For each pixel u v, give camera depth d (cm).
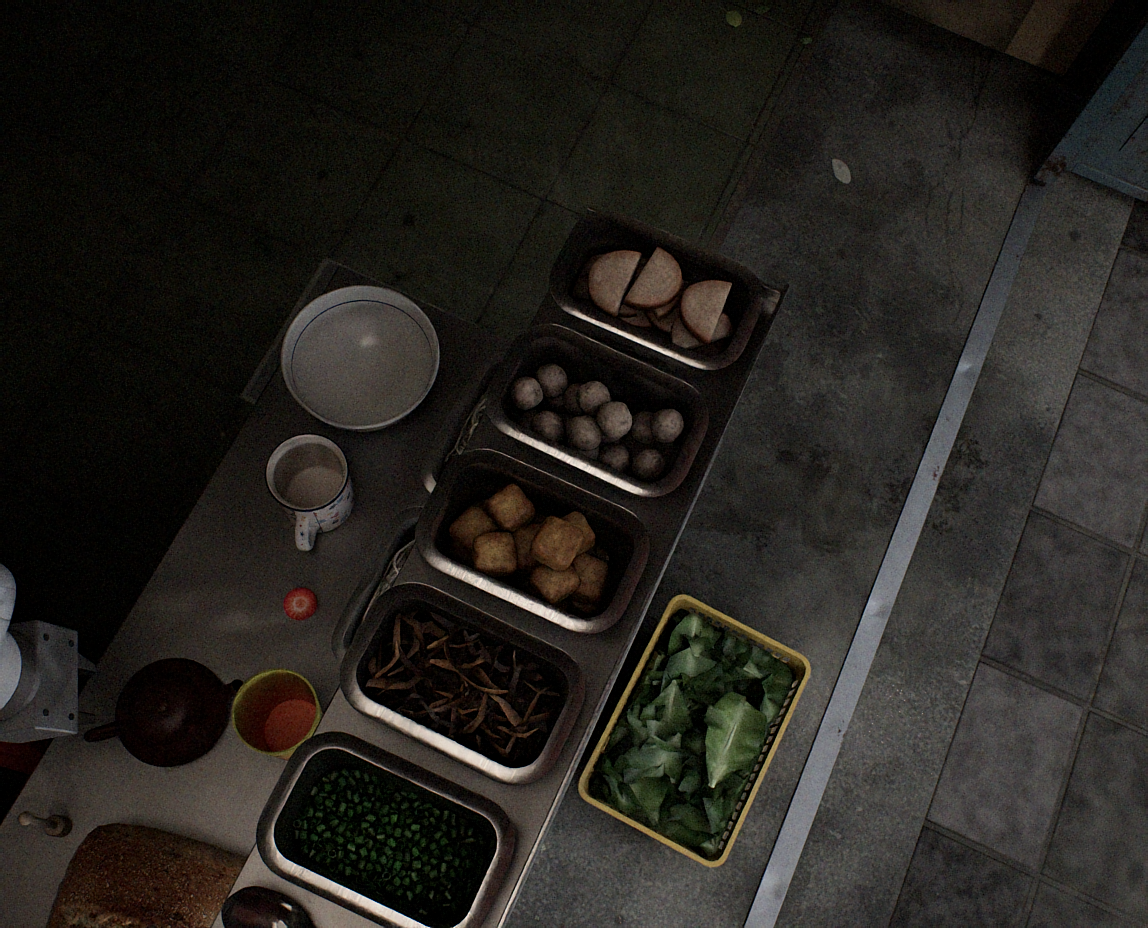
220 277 227.9
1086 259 243.9
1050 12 245.4
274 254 230.4
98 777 126.6
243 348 223.5
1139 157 236.0
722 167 244.5
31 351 220.1
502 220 236.6
